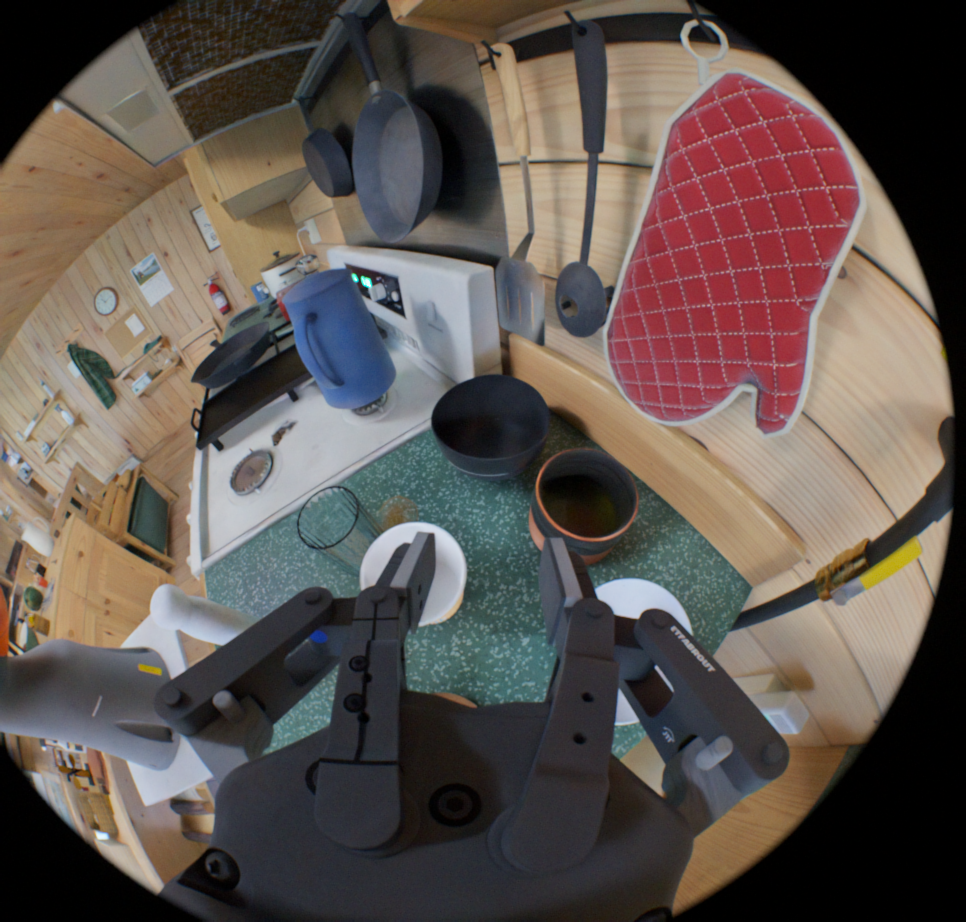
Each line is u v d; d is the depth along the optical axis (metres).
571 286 0.225
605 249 0.210
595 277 0.209
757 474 0.172
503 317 0.337
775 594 0.166
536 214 0.246
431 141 0.232
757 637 0.194
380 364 0.430
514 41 0.082
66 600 0.505
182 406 2.400
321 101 0.337
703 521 0.239
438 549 0.274
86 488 1.186
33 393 1.082
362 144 0.324
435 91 0.189
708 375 0.159
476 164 0.250
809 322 0.070
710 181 0.075
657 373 0.204
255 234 1.191
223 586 0.329
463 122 0.210
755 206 0.060
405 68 0.174
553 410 0.406
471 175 0.269
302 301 0.321
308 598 0.072
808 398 0.102
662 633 0.052
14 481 1.399
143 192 0.925
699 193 0.087
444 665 0.238
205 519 0.428
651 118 0.084
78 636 0.474
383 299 0.570
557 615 0.075
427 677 0.233
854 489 0.070
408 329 0.543
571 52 0.070
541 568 0.108
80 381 1.485
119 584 0.885
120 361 1.722
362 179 0.386
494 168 0.237
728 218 0.082
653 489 0.297
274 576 0.330
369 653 0.052
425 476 0.384
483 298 0.346
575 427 0.384
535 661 0.224
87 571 0.708
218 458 0.536
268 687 0.052
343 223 0.711
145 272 1.464
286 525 0.377
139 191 0.867
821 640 0.090
